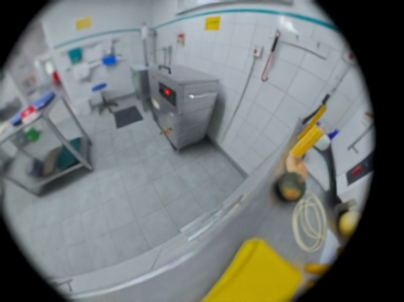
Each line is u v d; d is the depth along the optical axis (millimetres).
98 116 1832
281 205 162
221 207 376
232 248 120
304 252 82
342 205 100
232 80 863
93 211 784
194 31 896
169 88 801
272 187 192
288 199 156
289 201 165
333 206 125
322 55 216
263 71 565
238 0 380
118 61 1735
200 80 744
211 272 96
